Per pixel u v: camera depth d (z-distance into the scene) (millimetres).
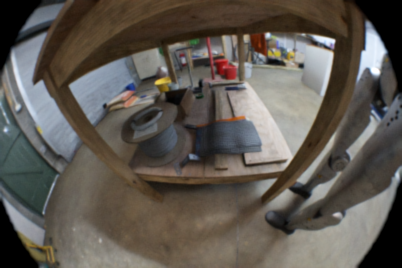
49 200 526
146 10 70
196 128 541
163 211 565
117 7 58
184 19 304
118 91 2164
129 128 407
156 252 384
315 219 162
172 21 298
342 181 101
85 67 222
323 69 900
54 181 764
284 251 271
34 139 459
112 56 330
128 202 617
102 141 286
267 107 1097
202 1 65
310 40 1700
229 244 388
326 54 711
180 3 67
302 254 208
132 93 1900
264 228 403
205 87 937
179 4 68
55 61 80
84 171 867
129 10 66
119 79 2159
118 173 355
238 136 439
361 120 99
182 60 2856
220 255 353
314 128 178
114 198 640
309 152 197
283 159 342
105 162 308
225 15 296
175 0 64
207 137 480
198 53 2822
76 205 565
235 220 474
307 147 206
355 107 111
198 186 655
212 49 2704
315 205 190
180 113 598
